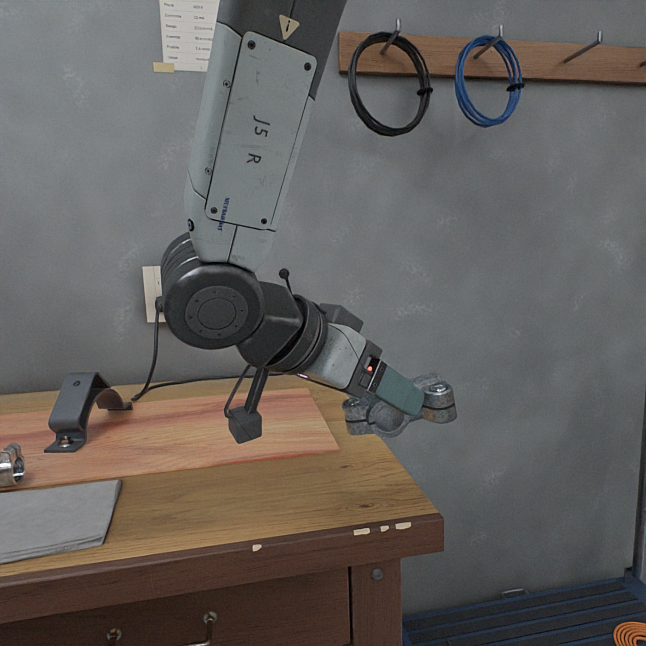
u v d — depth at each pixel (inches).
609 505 52.48
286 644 20.35
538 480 50.15
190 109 38.24
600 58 43.59
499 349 46.93
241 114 10.53
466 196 43.89
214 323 13.02
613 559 53.74
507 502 49.81
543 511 50.87
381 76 40.78
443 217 43.76
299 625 20.33
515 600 48.60
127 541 18.07
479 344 46.42
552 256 46.54
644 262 48.69
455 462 47.87
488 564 50.51
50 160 36.85
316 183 41.06
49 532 18.36
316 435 27.51
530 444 49.29
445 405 17.95
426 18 40.79
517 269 46.01
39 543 17.66
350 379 15.56
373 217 42.48
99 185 37.78
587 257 47.31
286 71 10.33
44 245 37.65
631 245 48.09
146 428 29.57
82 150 37.18
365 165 41.65
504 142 43.83
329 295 42.77
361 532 18.28
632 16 44.43
